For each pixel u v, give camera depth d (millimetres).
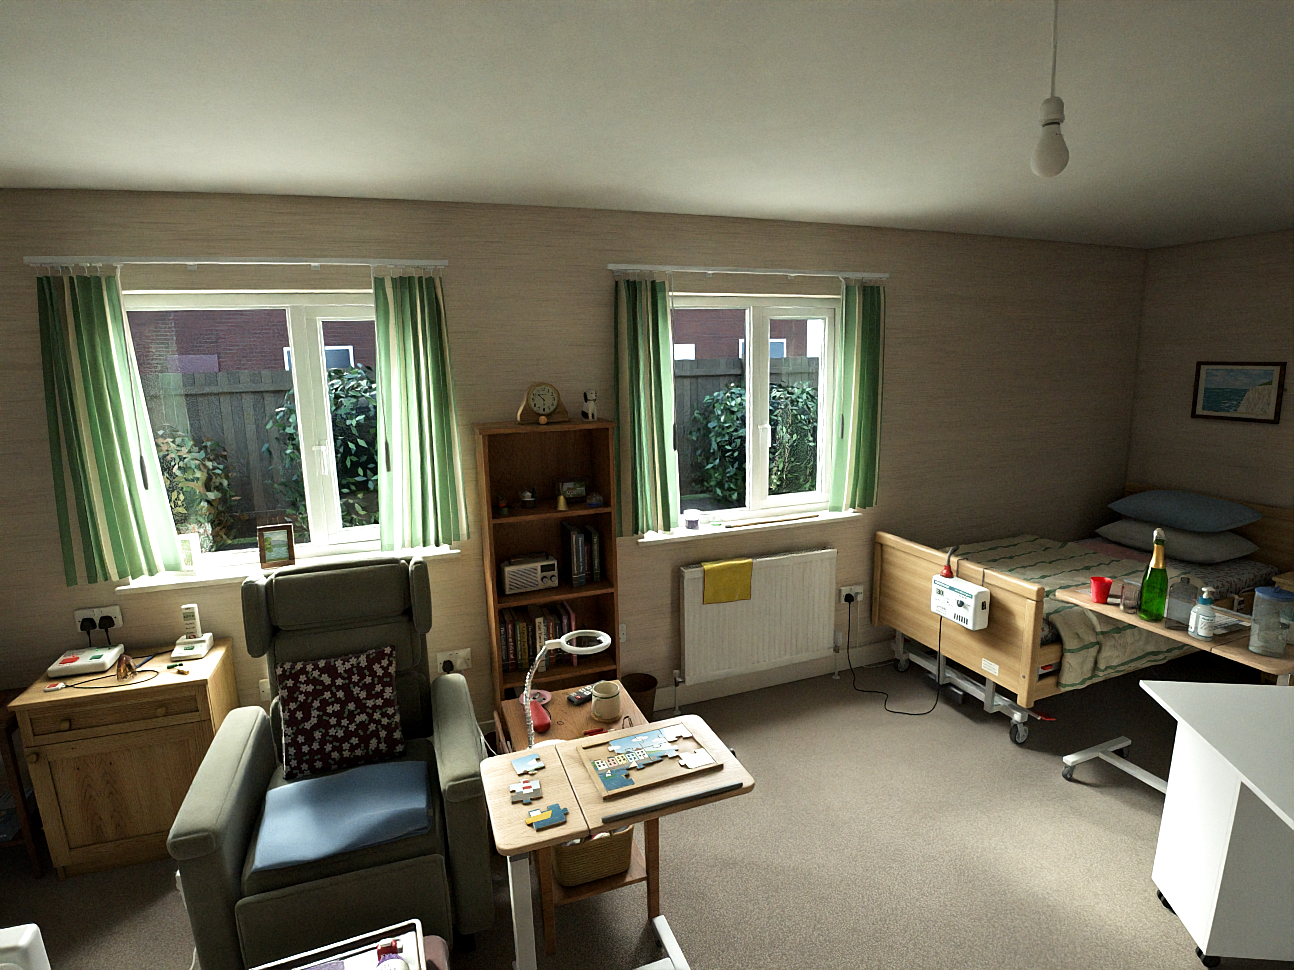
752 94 1626
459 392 2765
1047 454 4021
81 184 2150
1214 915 1727
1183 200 2749
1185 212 2987
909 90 1606
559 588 2821
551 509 2737
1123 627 2819
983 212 3016
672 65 1454
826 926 2005
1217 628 2235
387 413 2598
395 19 1215
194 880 1590
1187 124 1818
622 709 2154
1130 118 1781
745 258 3119
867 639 3744
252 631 2094
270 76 1429
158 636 2509
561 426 2613
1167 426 4046
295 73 1422
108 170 2021
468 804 1812
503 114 1721
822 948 1927
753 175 2366
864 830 2424
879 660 3781
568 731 2030
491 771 1637
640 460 2981
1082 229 3428
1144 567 3292
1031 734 3001
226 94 1510
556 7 1195
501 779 1604
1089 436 4131
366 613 2256
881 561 3575
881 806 2554
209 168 2065
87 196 2217
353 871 1720
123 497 2324
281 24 1209
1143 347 4145
